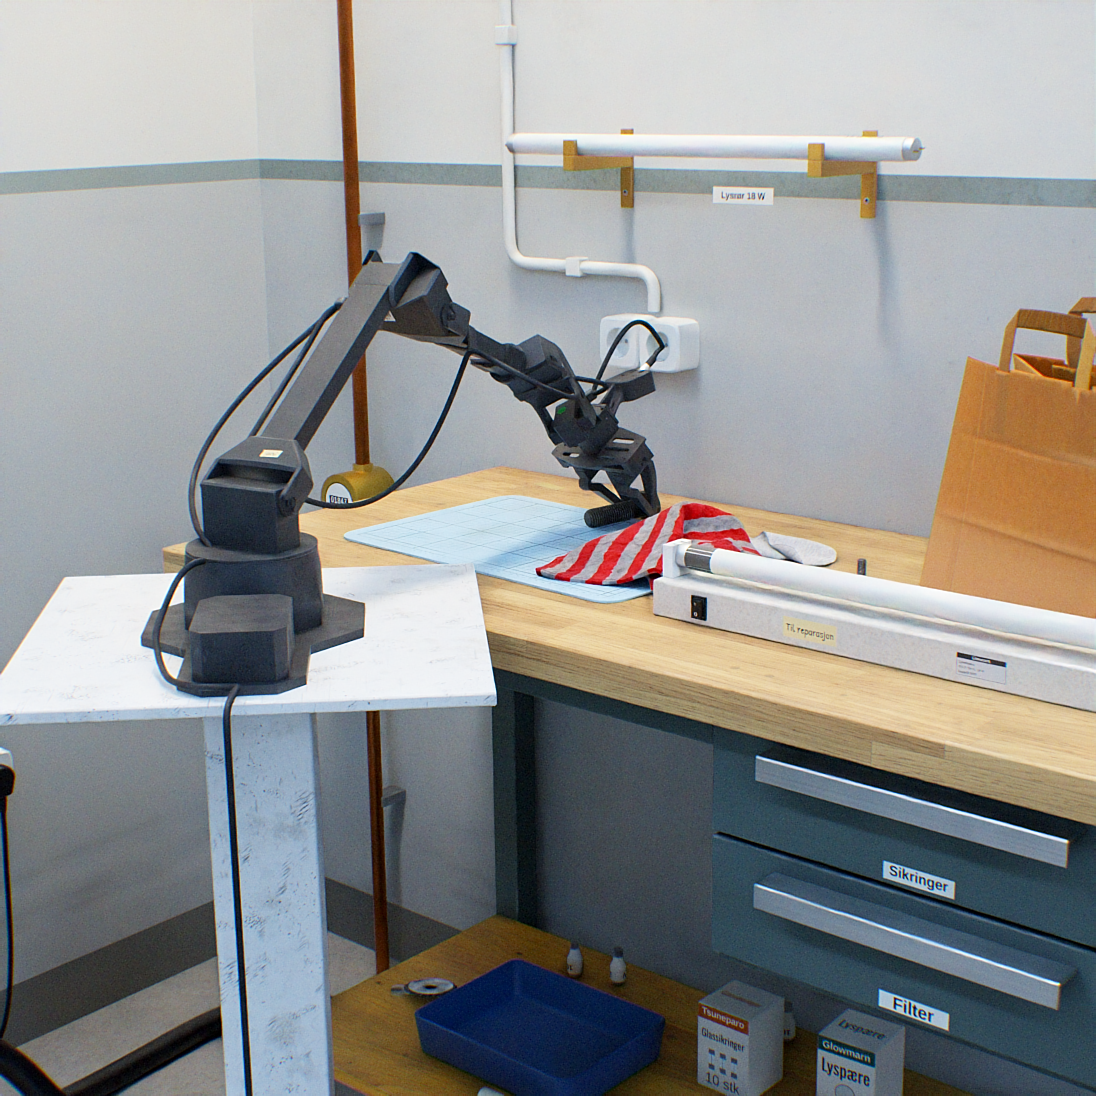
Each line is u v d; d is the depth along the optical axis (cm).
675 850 253.5
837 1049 211.5
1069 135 195.9
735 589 181.5
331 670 159.8
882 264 213.9
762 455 230.6
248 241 283.3
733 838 172.9
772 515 228.3
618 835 260.1
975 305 207.1
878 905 162.6
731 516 207.1
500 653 182.3
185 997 287.5
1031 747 148.4
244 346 285.9
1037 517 176.0
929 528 216.7
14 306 253.9
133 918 286.5
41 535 263.0
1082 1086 154.4
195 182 274.0
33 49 250.0
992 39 199.5
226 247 280.2
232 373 284.9
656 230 234.7
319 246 277.3
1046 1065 154.4
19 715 150.5
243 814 171.7
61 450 263.3
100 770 277.3
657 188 233.3
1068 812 143.8
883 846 161.0
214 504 169.6
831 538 216.5
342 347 177.3
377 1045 233.2
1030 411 176.3
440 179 258.0
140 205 267.2
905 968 162.1
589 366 246.6
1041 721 154.3
